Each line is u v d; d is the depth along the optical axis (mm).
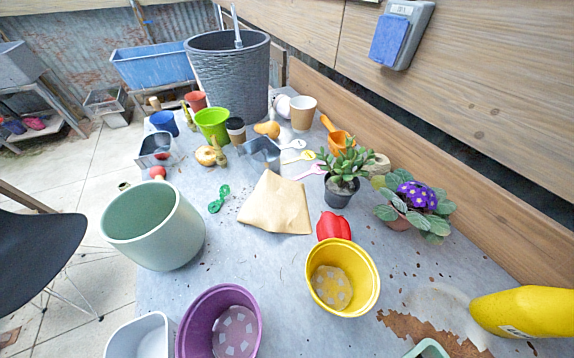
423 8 375
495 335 335
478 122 383
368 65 573
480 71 357
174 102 2435
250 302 313
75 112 2437
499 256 403
